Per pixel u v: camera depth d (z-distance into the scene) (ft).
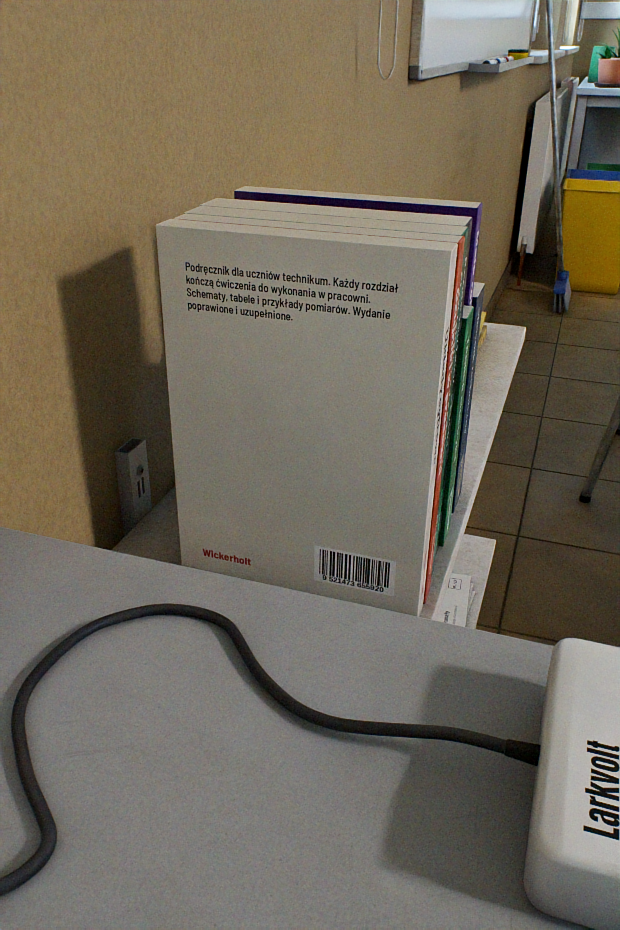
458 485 2.100
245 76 2.324
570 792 0.851
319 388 1.535
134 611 1.238
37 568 1.361
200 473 1.717
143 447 2.013
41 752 1.015
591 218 10.823
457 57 5.149
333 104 3.110
